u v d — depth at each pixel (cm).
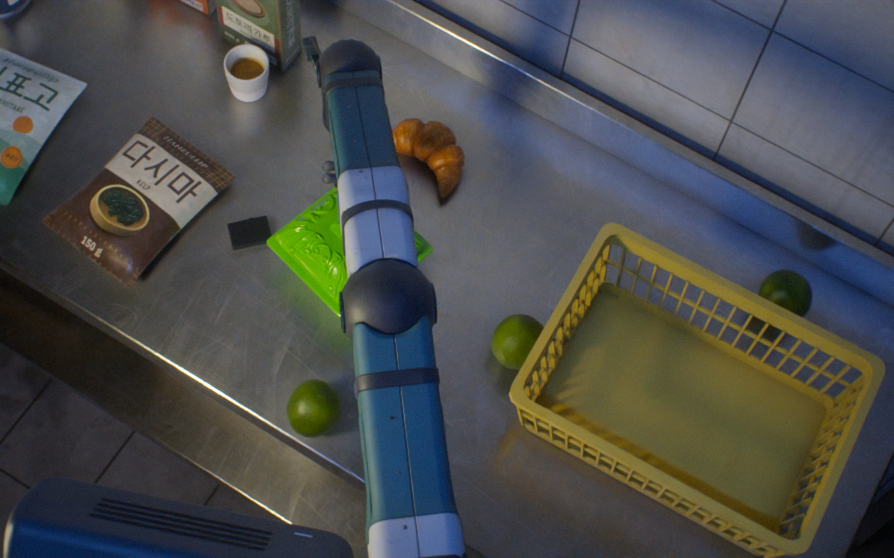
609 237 181.6
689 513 174.3
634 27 183.4
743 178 192.0
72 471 263.7
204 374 182.9
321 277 182.3
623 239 181.9
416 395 133.9
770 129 184.5
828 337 176.3
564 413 182.9
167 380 248.5
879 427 185.3
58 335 251.1
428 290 137.3
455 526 131.2
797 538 166.1
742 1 168.7
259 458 243.0
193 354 184.0
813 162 185.0
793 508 174.6
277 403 181.7
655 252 180.5
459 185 198.1
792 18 166.4
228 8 199.1
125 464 265.0
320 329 186.8
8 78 196.6
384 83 205.1
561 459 180.6
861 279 192.4
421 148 195.5
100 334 251.7
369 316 134.8
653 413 183.7
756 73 177.4
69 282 187.6
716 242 196.5
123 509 86.9
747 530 164.7
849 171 182.5
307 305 188.2
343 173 142.9
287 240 183.9
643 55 186.9
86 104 200.3
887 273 188.2
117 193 188.8
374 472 132.3
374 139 147.9
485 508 177.0
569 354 186.8
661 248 180.6
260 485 240.9
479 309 189.5
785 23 167.7
